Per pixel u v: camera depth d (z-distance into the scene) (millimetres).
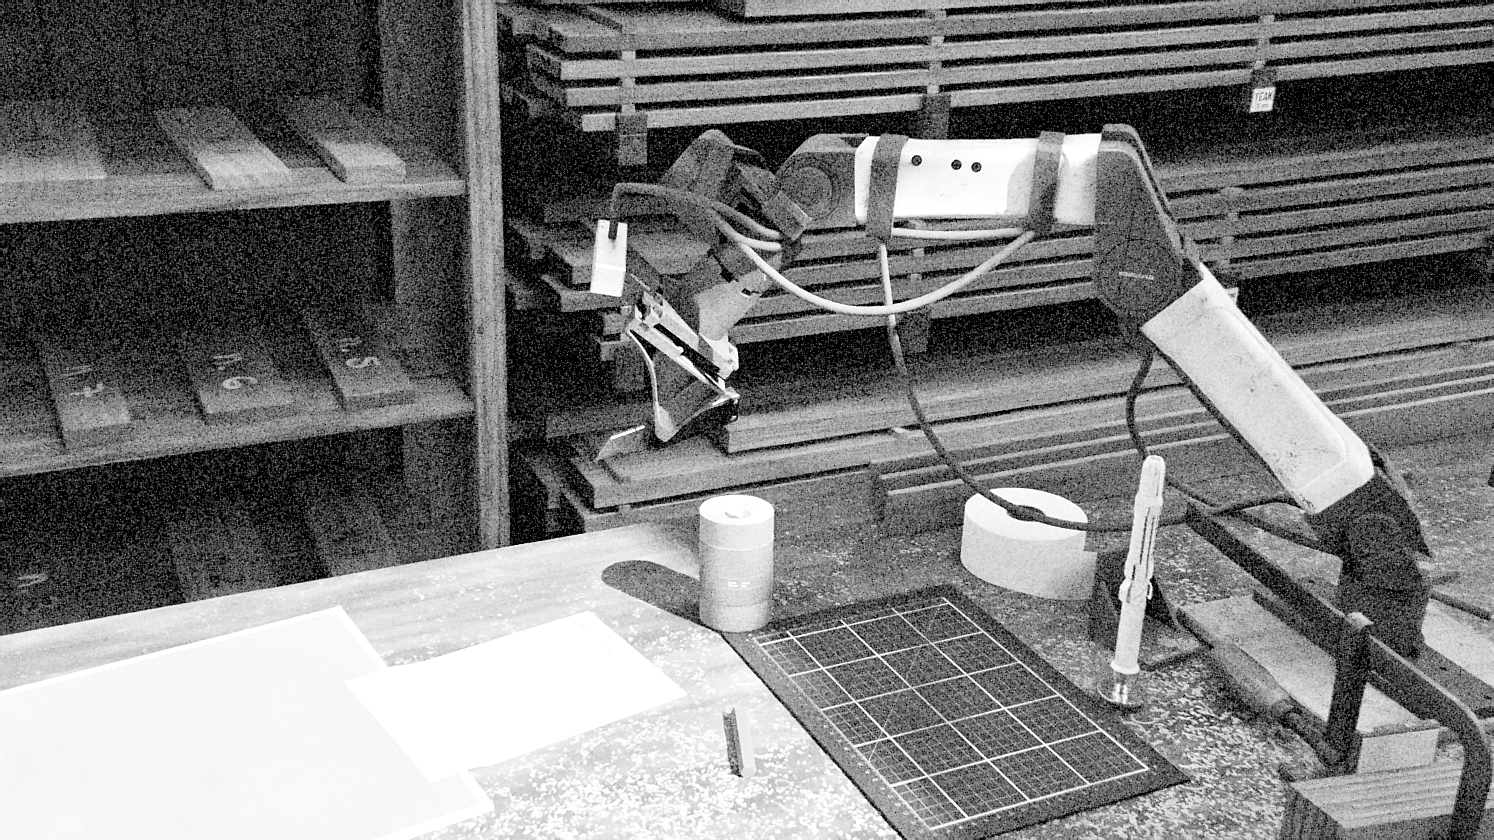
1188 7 2879
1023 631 1303
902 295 2846
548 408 2891
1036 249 2935
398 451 3144
